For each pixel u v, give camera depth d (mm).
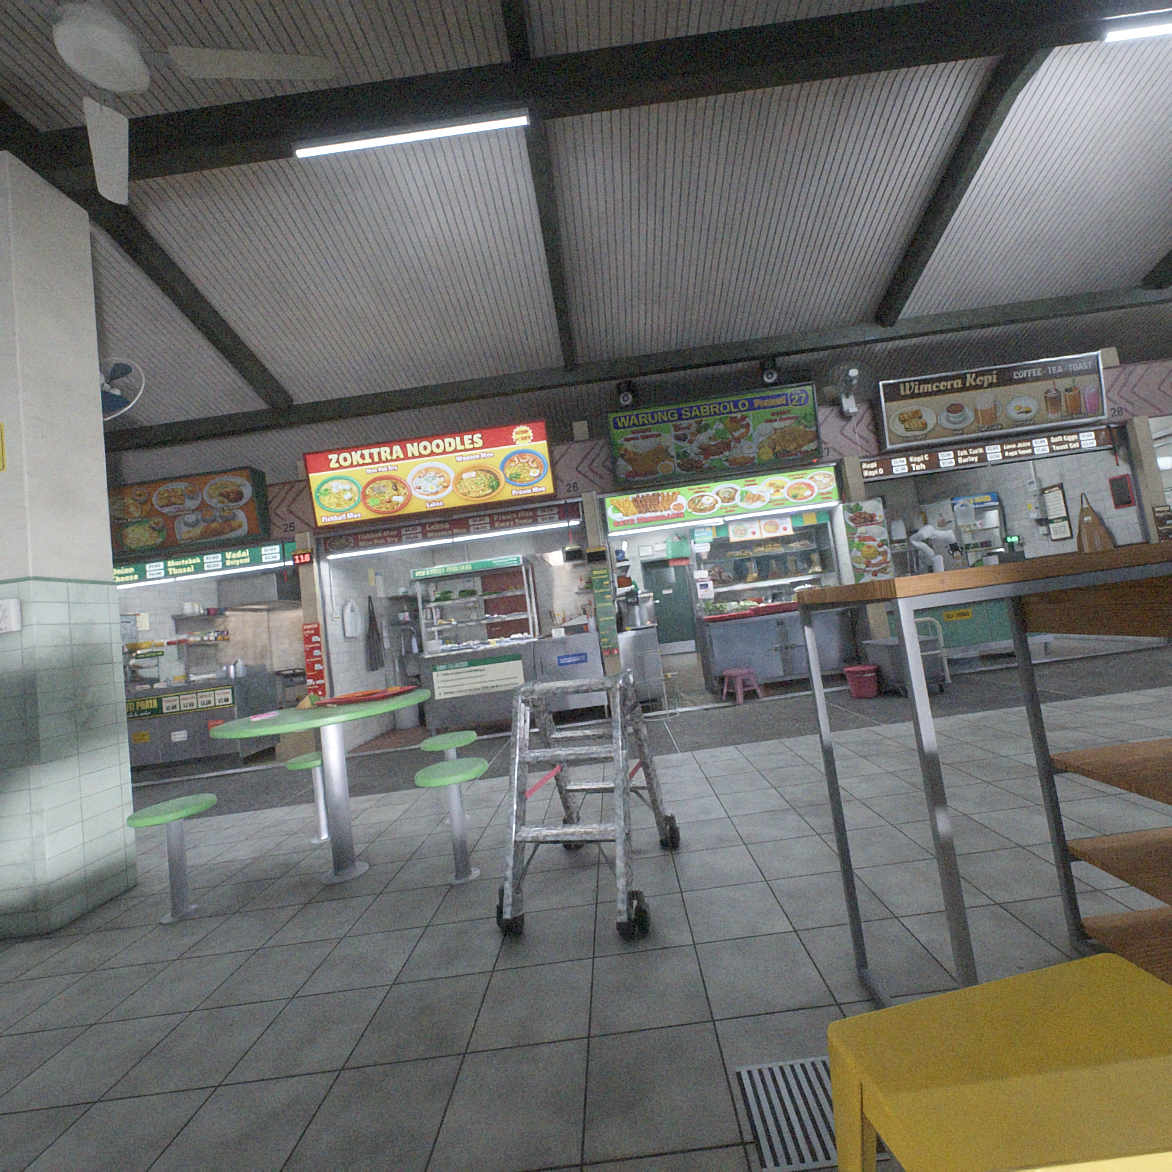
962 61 3169
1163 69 3345
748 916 1681
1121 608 1128
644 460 5166
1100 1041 600
